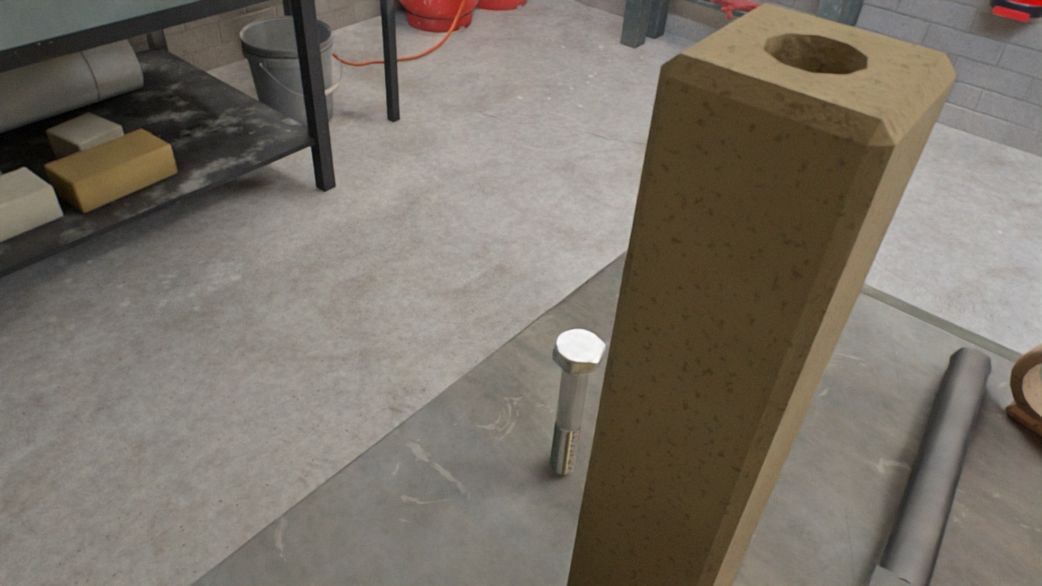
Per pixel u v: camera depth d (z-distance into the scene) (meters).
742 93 0.117
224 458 1.387
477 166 2.211
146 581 1.202
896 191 0.133
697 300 0.141
